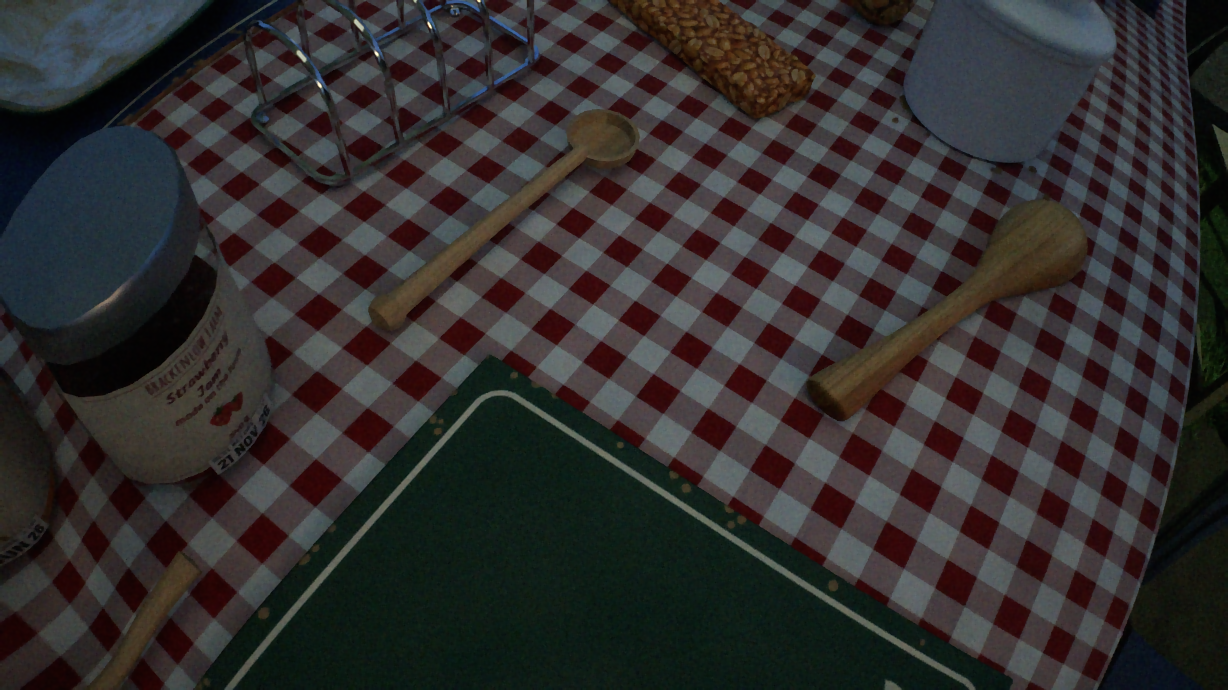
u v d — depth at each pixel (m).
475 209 0.331
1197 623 0.996
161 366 0.195
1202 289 1.424
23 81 0.337
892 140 0.388
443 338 0.294
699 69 0.393
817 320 0.319
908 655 0.242
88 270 0.170
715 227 0.342
